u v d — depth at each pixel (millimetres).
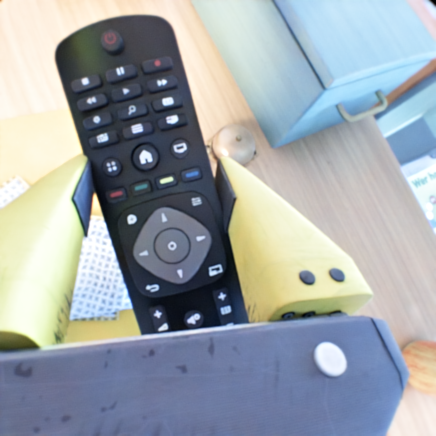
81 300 281
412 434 361
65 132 326
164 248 106
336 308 70
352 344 50
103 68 97
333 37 272
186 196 105
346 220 406
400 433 357
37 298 57
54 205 76
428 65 825
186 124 103
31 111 322
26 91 326
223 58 406
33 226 68
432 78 854
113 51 95
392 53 292
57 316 67
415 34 313
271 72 330
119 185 103
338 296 64
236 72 393
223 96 396
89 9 371
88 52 97
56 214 74
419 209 450
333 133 436
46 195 79
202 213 107
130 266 108
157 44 98
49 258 64
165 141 102
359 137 449
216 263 110
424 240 438
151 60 97
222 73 405
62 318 70
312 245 75
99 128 101
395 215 433
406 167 1505
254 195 93
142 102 100
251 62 354
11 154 305
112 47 94
